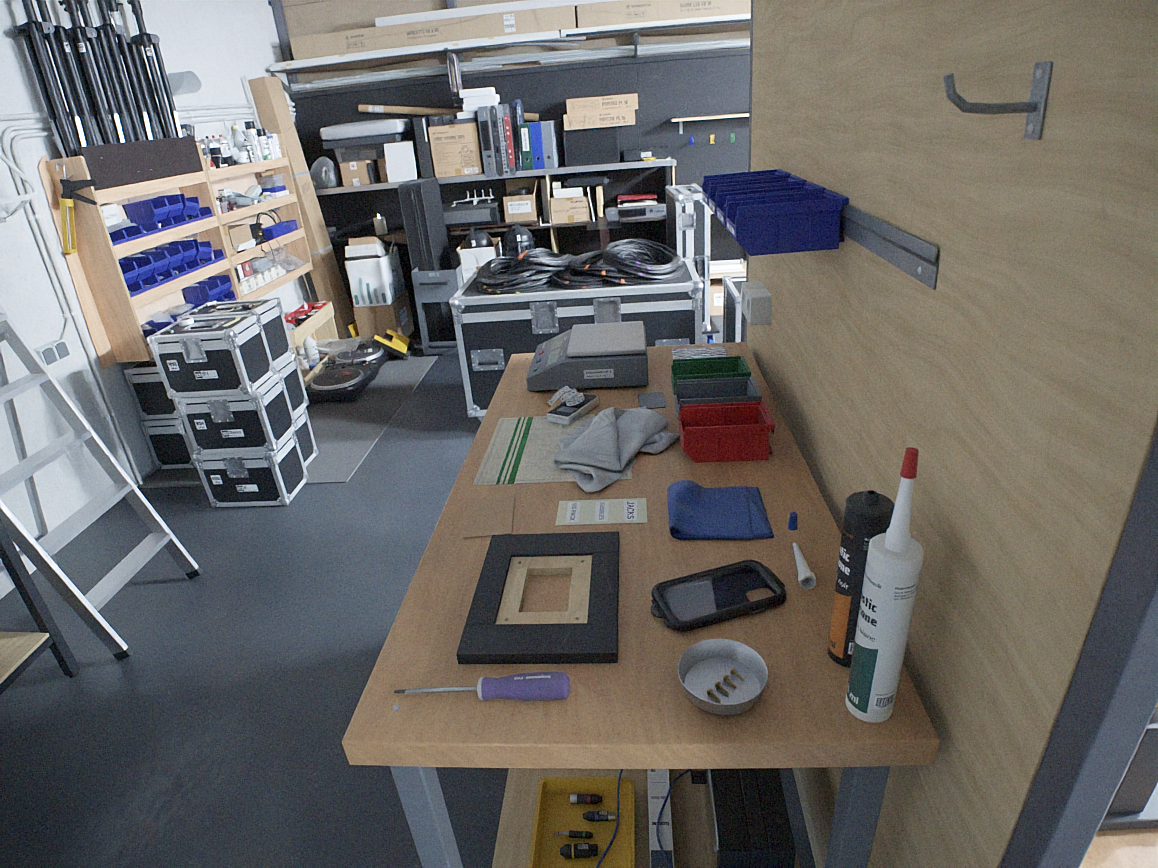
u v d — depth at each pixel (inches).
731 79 188.21
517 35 180.06
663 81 189.72
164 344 106.42
